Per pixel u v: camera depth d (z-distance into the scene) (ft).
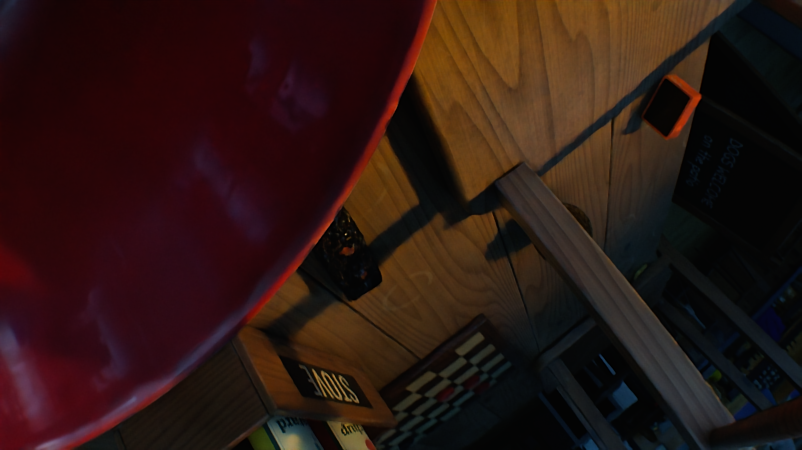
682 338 20.246
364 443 1.724
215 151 0.535
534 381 4.419
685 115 1.790
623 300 1.254
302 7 0.442
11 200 0.587
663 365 1.172
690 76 1.926
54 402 0.521
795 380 3.146
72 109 0.598
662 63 1.515
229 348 1.382
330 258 1.326
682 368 1.157
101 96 0.589
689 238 16.852
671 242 15.551
